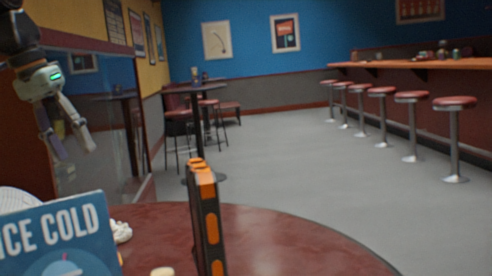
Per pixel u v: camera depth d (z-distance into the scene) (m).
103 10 4.404
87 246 0.375
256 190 4.343
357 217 3.369
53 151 0.568
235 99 10.292
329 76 10.282
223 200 4.137
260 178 4.765
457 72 4.517
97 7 4.176
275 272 0.473
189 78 10.169
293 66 10.211
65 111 0.539
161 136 7.615
